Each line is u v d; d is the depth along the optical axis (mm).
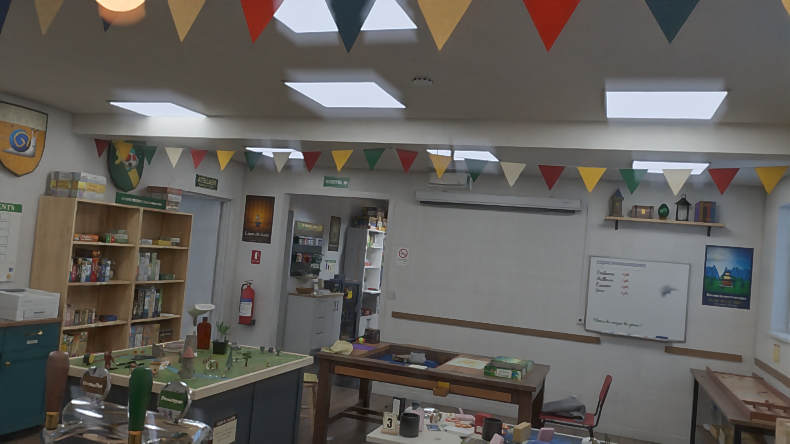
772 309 5441
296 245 9367
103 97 4638
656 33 2438
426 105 3969
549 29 1438
